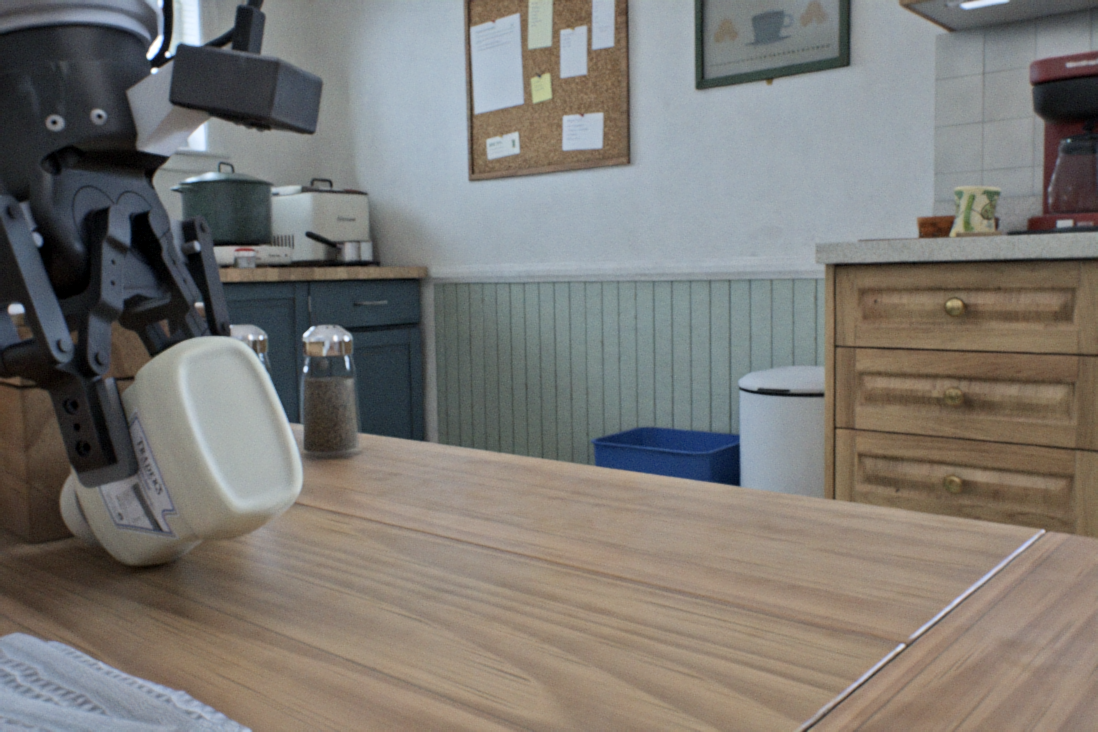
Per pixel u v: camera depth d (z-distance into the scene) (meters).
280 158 3.688
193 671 0.302
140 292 0.397
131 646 0.323
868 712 0.265
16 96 0.357
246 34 0.365
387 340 3.342
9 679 0.260
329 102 3.755
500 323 3.259
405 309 3.396
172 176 3.362
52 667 0.267
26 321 0.366
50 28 0.361
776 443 2.258
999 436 1.685
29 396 0.447
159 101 0.373
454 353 3.411
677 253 2.790
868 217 2.422
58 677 0.260
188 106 0.364
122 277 0.376
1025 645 0.309
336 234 3.387
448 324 3.420
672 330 2.822
